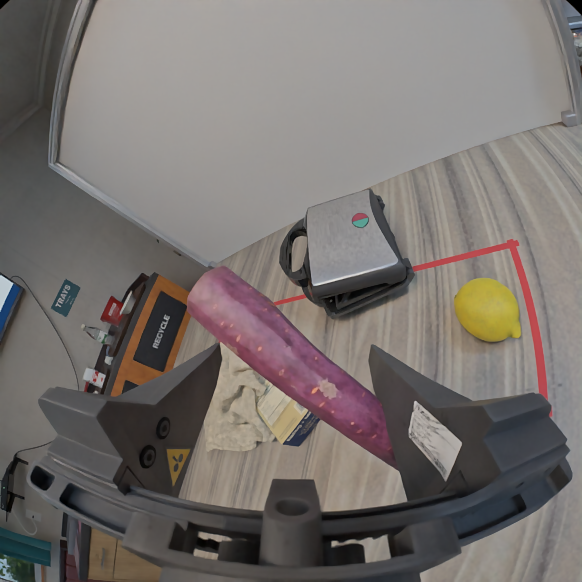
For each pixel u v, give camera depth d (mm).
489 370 251
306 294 505
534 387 197
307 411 369
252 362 111
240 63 369
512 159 323
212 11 260
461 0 150
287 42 319
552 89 196
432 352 322
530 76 205
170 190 745
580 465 108
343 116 448
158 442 69
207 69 383
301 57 345
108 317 1248
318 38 303
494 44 194
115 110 470
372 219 400
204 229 906
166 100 454
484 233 330
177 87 423
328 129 486
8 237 923
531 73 199
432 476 61
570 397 155
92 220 1380
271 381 111
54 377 1079
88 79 367
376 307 429
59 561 589
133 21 253
